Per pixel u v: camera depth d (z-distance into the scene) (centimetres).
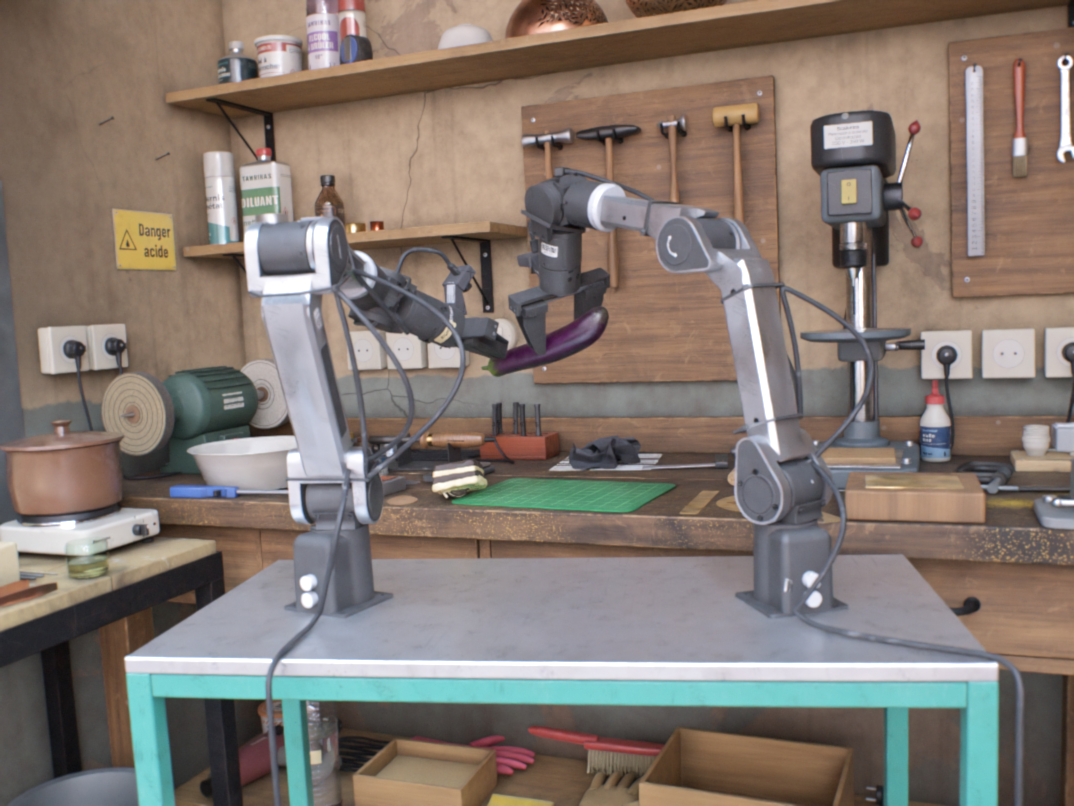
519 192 204.9
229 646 101.3
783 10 162.3
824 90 181.0
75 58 187.4
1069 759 168.6
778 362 106.4
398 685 95.1
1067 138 163.8
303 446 109.6
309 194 223.5
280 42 209.7
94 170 191.9
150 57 205.8
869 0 158.5
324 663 95.9
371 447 221.4
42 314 180.4
